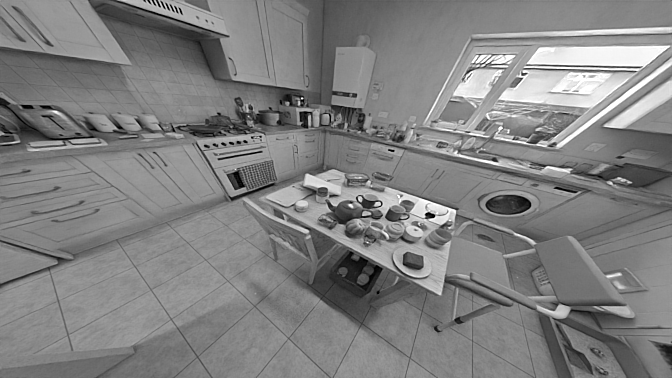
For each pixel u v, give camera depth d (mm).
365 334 911
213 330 856
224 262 1187
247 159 1629
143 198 1194
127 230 1277
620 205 1261
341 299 1056
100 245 1196
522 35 1350
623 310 1002
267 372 749
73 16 783
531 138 1657
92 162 925
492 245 1657
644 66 1204
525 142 1743
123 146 956
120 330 817
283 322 918
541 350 936
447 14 1447
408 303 1080
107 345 768
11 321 802
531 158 1732
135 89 1200
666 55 1138
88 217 1040
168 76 1284
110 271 1050
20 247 920
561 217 1502
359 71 1850
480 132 1929
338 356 822
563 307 478
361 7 1710
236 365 758
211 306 946
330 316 968
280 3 1339
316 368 777
